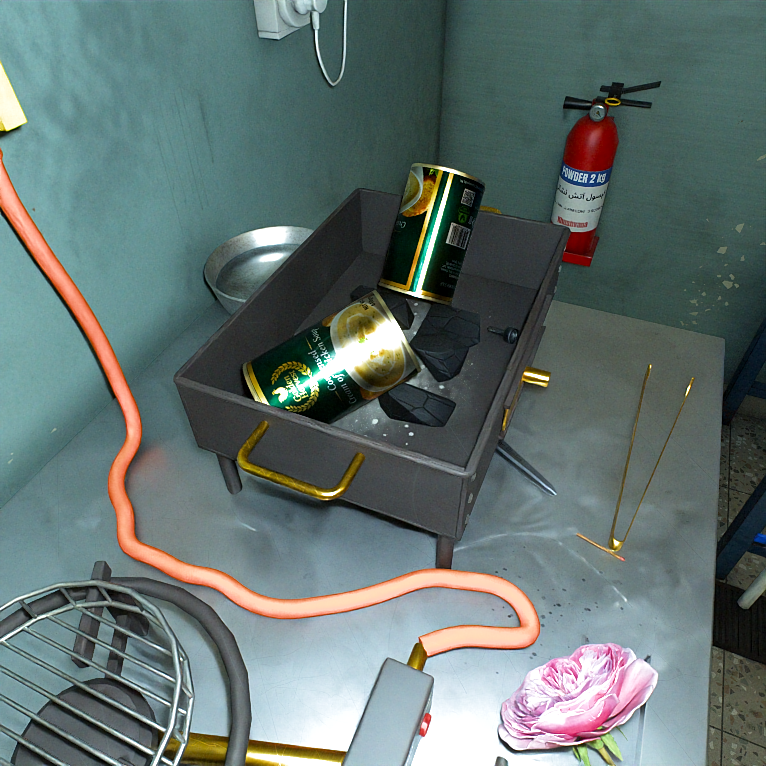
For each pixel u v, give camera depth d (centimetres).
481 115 146.8
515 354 48.0
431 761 41.3
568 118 139.3
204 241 77.8
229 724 43.2
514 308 65.5
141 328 71.2
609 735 38.4
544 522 54.7
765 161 129.0
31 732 37.1
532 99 139.8
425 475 41.7
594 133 128.1
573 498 56.5
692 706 43.5
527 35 131.6
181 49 65.3
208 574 50.0
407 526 54.7
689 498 56.3
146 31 60.4
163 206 69.2
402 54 119.5
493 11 131.3
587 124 128.8
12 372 56.6
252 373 47.5
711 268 148.6
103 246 62.7
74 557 53.0
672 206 142.7
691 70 123.8
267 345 58.5
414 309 65.6
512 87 139.8
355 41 100.5
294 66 86.0
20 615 41.0
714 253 145.9
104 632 48.2
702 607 48.8
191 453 61.2
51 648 47.4
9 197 46.3
